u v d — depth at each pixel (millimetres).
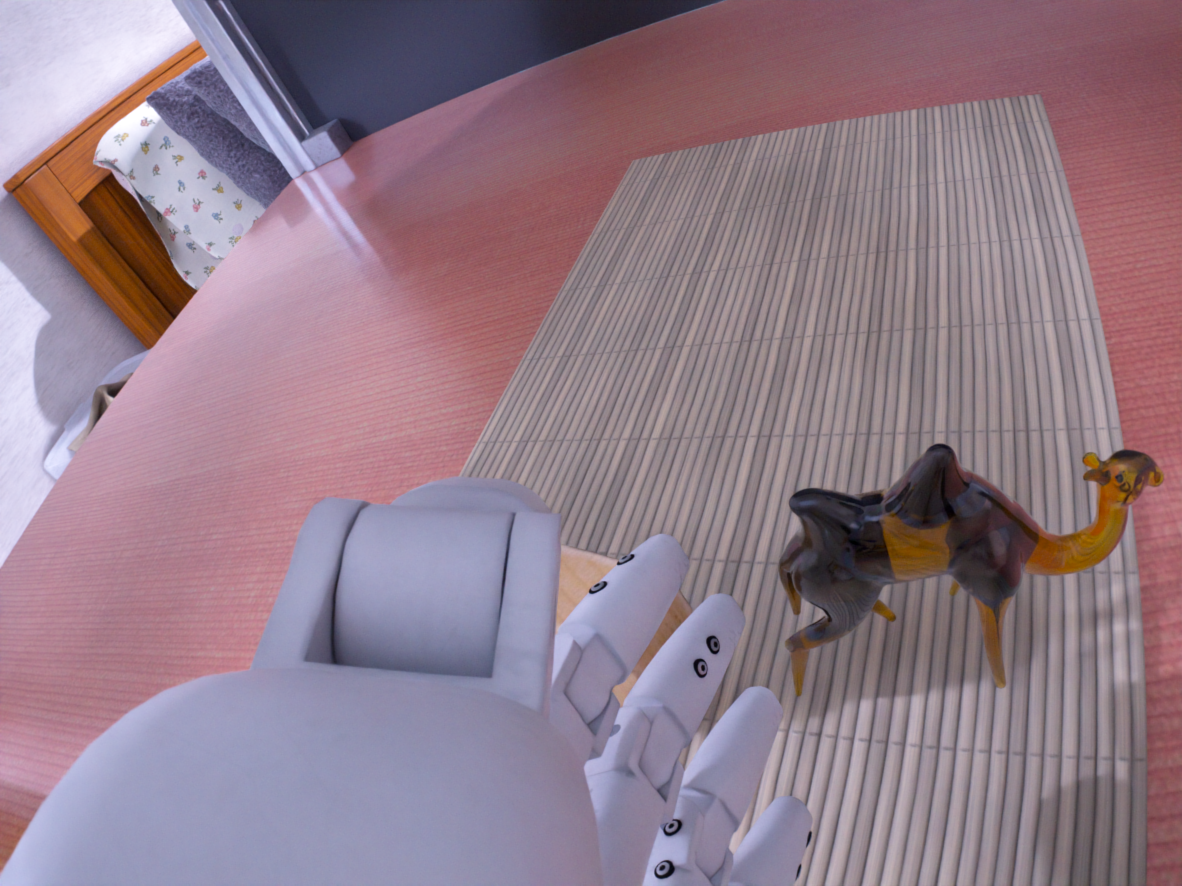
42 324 1211
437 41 737
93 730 302
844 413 252
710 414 279
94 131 1282
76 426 1202
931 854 150
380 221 592
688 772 132
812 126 405
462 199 547
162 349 623
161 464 458
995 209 293
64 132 1284
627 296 357
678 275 352
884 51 450
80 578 405
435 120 750
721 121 463
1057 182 288
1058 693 161
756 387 279
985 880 140
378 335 446
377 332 449
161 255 1433
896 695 180
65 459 1105
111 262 1299
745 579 224
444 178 600
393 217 585
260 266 655
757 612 214
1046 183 291
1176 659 153
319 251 607
